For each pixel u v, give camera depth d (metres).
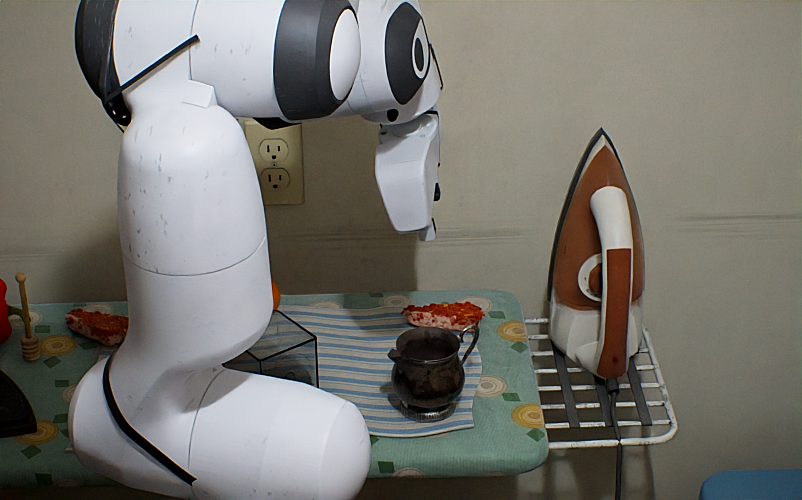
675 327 2.388
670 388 2.433
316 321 2.209
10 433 2.001
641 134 2.255
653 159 2.272
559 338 2.157
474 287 2.346
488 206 2.292
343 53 1.355
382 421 2.020
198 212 1.334
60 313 2.235
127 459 1.480
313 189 2.269
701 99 2.237
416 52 1.762
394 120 1.857
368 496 2.492
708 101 2.238
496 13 2.171
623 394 2.433
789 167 2.286
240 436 1.447
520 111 2.233
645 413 2.065
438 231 2.305
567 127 2.246
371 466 1.965
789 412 2.460
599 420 2.451
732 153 2.273
